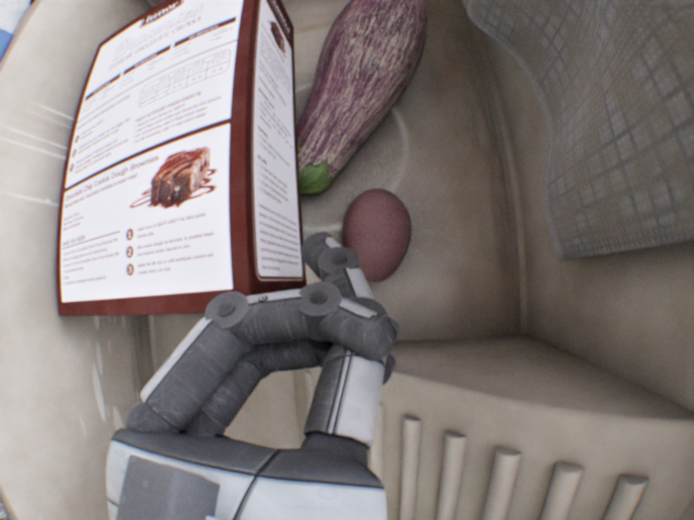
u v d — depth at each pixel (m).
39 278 0.185
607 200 0.100
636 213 0.083
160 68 0.165
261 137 0.170
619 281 0.117
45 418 0.166
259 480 0.059
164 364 0.090
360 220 0.234
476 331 0.267
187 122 0.156
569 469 0.084
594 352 0.139
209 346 0.094
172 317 0.332
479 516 0.119
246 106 0.150
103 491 0.203
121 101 0.171
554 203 0.150
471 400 0.134
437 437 0.149
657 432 0.058
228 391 0.107
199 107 0.155
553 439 0.096
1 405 0.121
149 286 0.157
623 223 0.093
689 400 0.055
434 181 0.279
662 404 0.067
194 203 0.152
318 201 0.301
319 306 0.104
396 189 0.286
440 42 0.280
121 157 0.166
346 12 0.205
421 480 0.156
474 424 0.131
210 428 0.098
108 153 0.170
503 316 0.263
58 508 0.137
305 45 0.312
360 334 0.096
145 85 0.167
